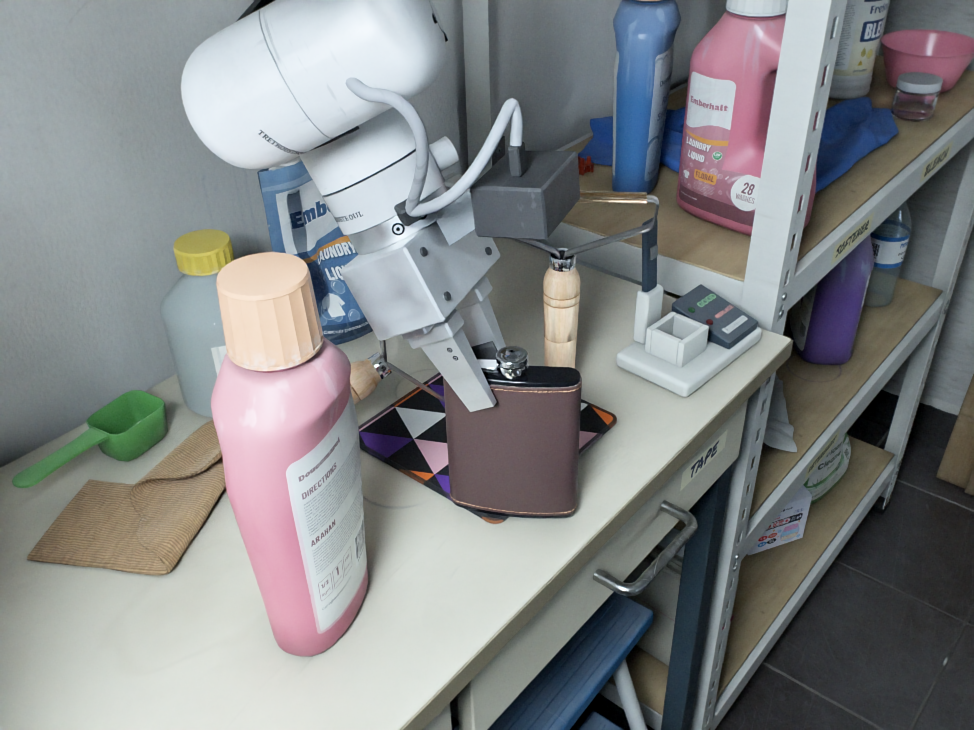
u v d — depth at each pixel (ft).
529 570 2.210
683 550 3.894
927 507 6.267
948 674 5.199
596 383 2.818
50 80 2.354
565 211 1.870
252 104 1.578
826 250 3.296
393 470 2.514
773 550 5.399
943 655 5.301
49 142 2.406
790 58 2.660
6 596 2.187
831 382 4.674
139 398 2.665
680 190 3.508
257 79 1.564
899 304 5.262
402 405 2.732
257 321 1.593
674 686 3.963
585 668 3.551
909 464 6.622
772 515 4.028
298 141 1.646
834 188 3.676
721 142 3.285
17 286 2.475
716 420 2.698
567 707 3.415
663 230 3.419
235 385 1.668
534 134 4.021
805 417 4.450
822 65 2.636
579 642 3.645
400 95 1.628
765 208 2.923
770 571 5.269
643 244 2.726
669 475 2.558
